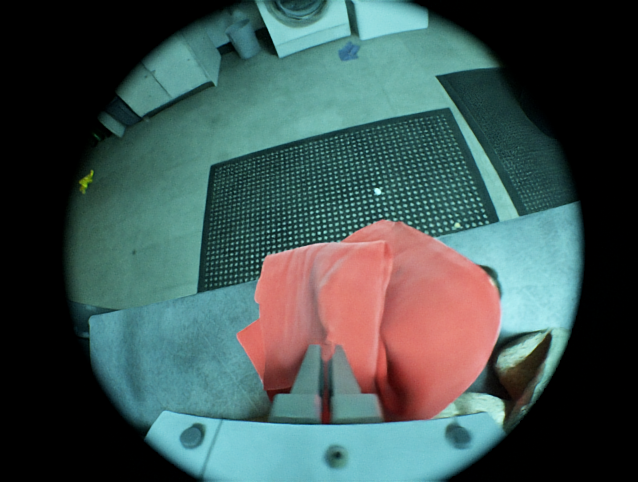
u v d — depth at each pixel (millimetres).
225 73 1840
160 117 1874
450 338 113
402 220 1036
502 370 140
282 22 1435
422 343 115
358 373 114
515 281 167
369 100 1330
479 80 1195
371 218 1075
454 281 128
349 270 139
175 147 1643
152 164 1653
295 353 157
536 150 986
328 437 52
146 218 1466
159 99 1737
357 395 73
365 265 142
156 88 1637
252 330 196
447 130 1132
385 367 125
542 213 176
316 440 52
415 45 1423
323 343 120
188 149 1589
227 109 1634
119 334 240
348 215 1117
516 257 172
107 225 1573
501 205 958
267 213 1222
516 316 159
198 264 1234
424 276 142
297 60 1646
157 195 1512
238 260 1171
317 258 169
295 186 1235
